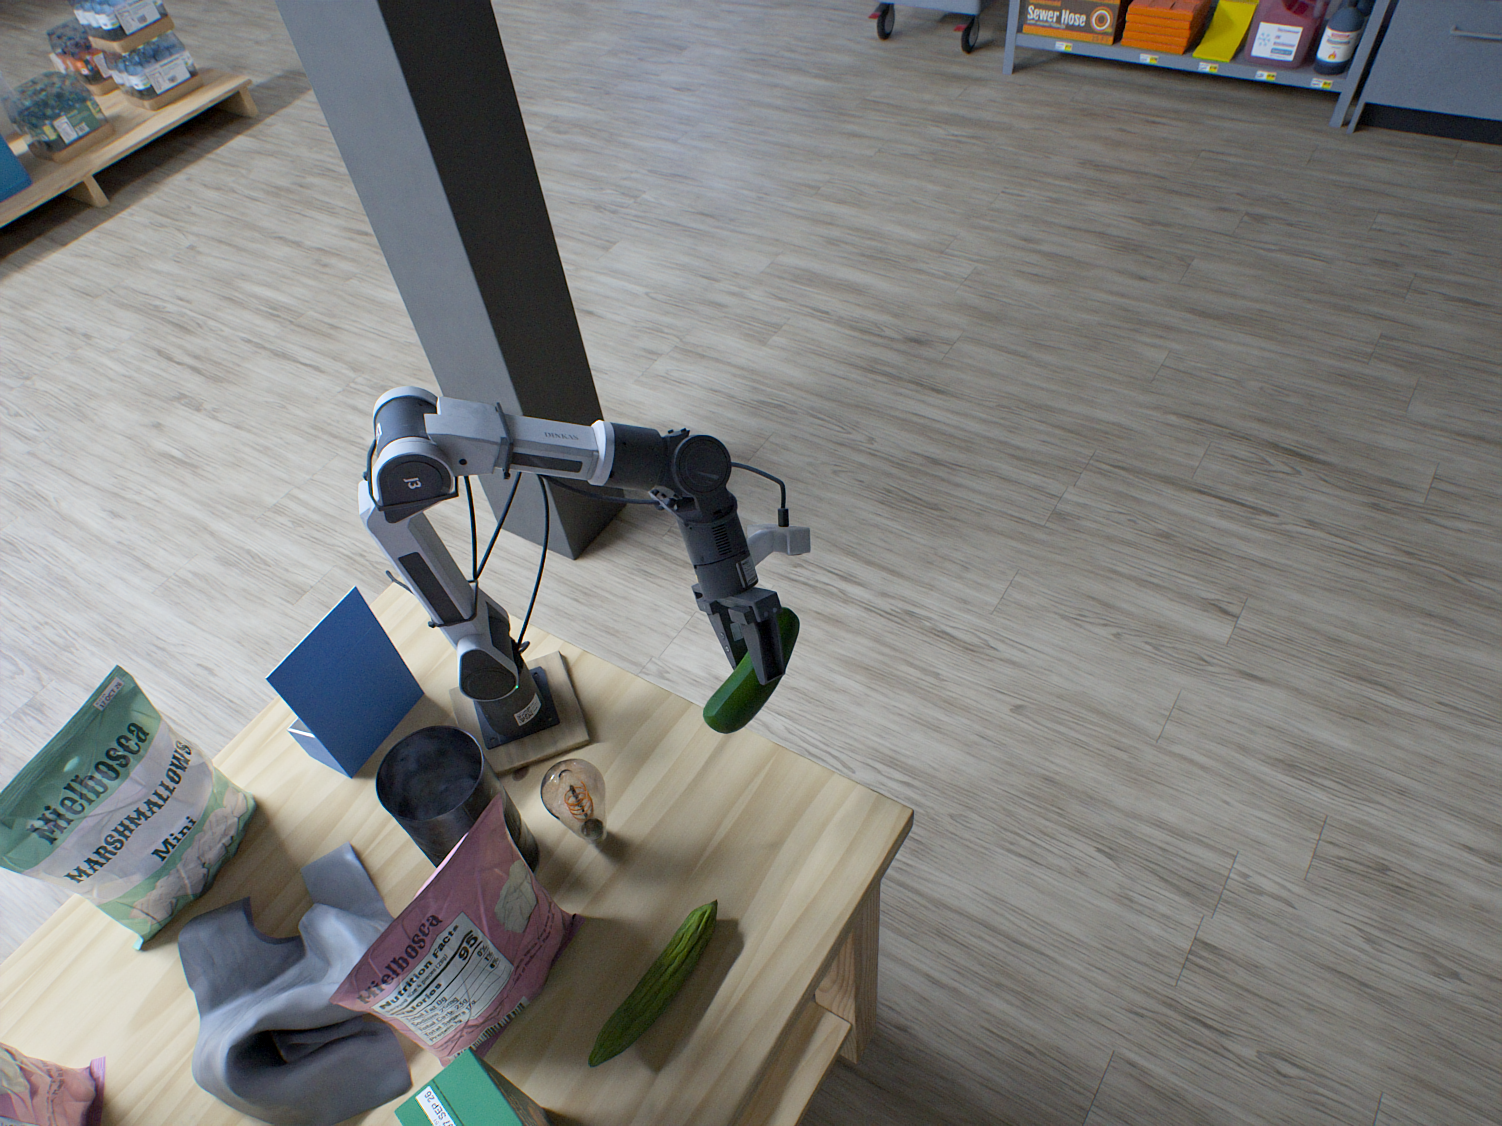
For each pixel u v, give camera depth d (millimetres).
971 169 3305
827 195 3297
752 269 3083
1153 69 3586
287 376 3001
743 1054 927
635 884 1039
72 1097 919
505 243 1822
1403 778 1874
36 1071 883
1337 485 2323
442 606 968
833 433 2600
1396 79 3025
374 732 1159
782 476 2524
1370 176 3052
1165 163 3211
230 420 2900
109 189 3857
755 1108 1426
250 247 3483
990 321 2813
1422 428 2403
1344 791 1870
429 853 949
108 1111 953
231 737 2211
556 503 2266
